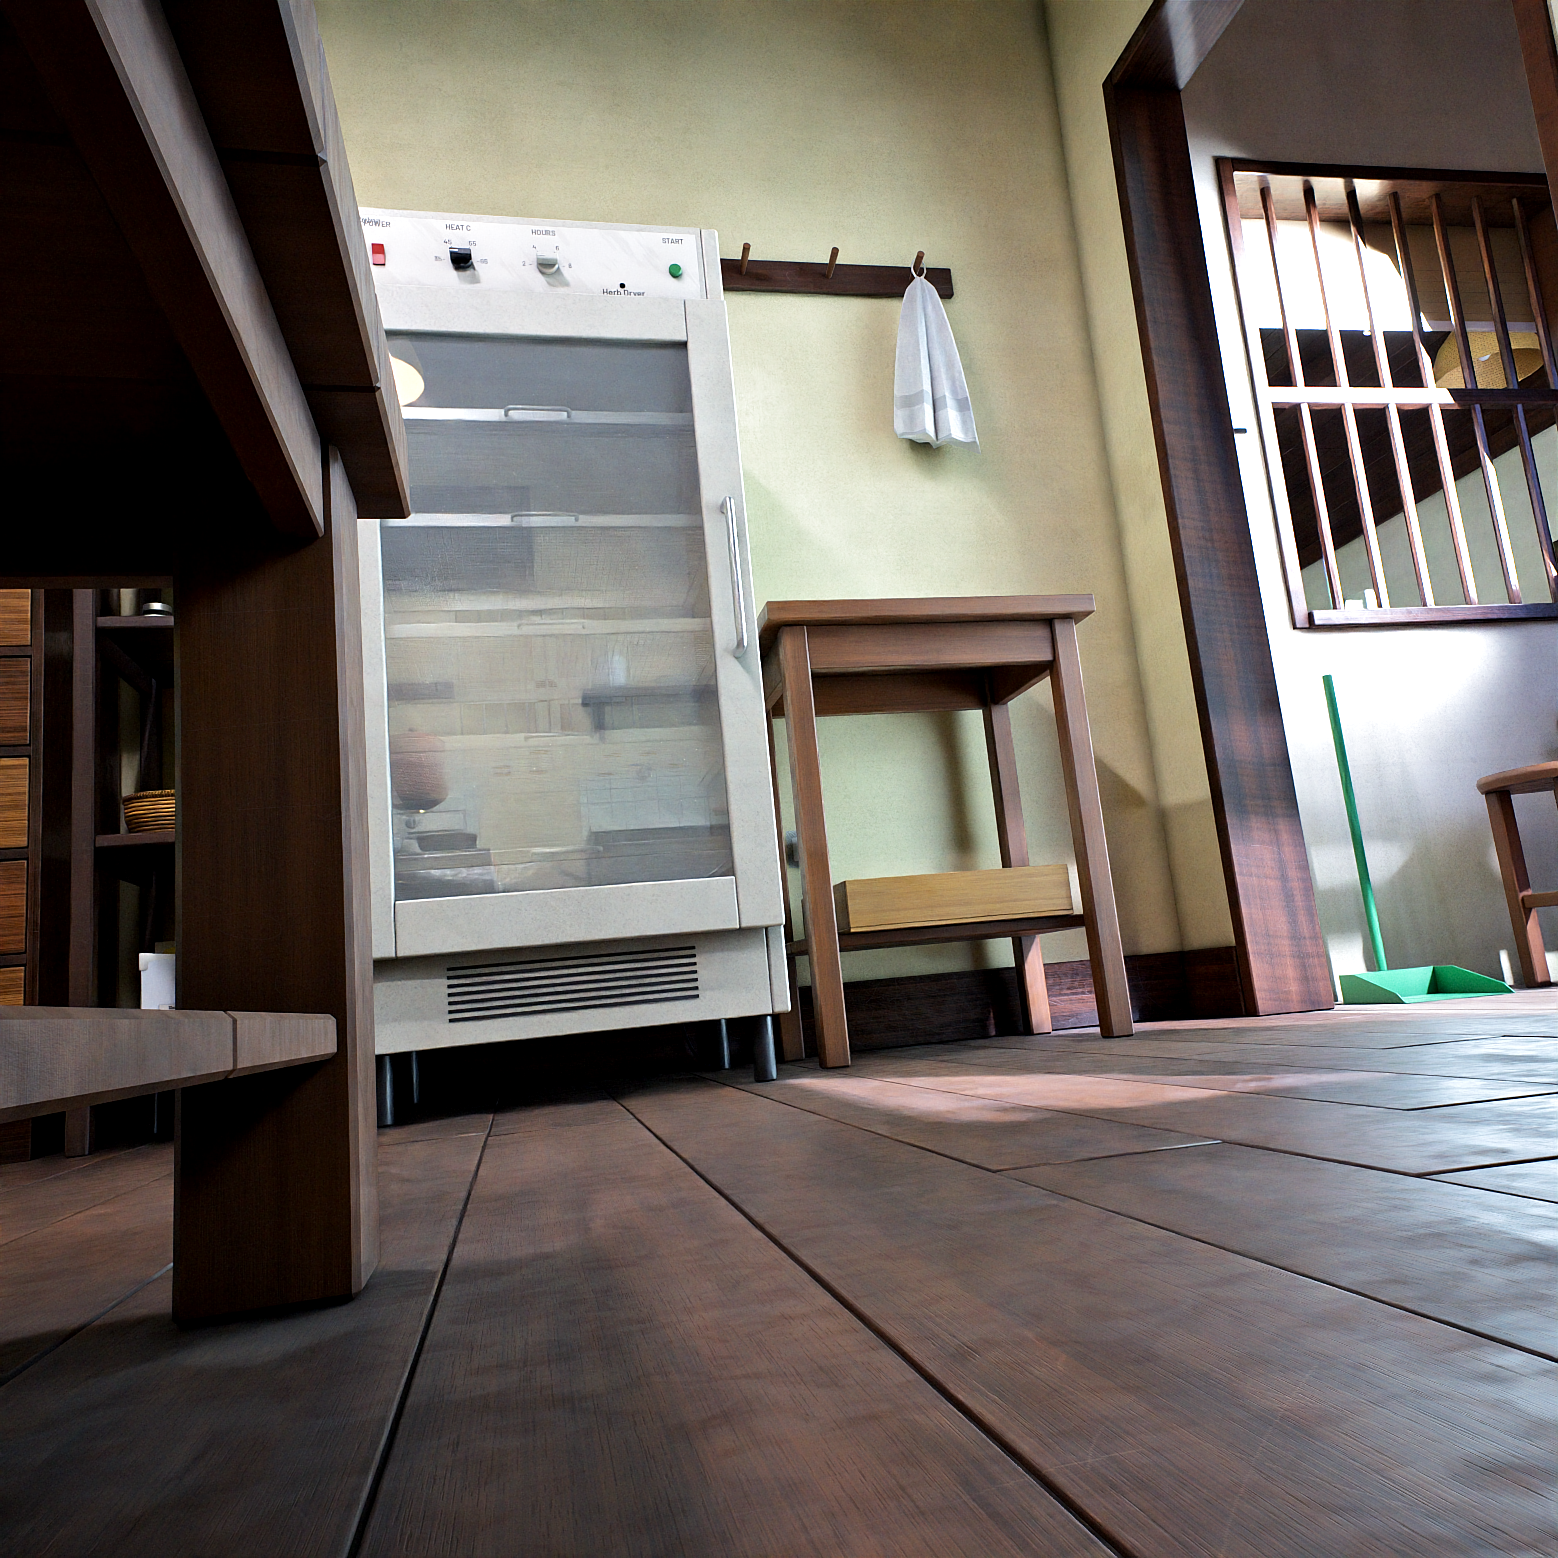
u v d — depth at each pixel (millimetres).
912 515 2652
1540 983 2522
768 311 2674
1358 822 2617
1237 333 2934
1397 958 2691
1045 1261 532
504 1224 770
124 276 521
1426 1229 535
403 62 2600
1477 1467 295
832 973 1973
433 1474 354
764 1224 678
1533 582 6439
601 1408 395
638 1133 1246
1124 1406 352
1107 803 2616
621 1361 445
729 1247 627
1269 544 2836
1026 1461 322
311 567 656
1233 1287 466
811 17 2847
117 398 615
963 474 2699
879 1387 388
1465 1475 292
